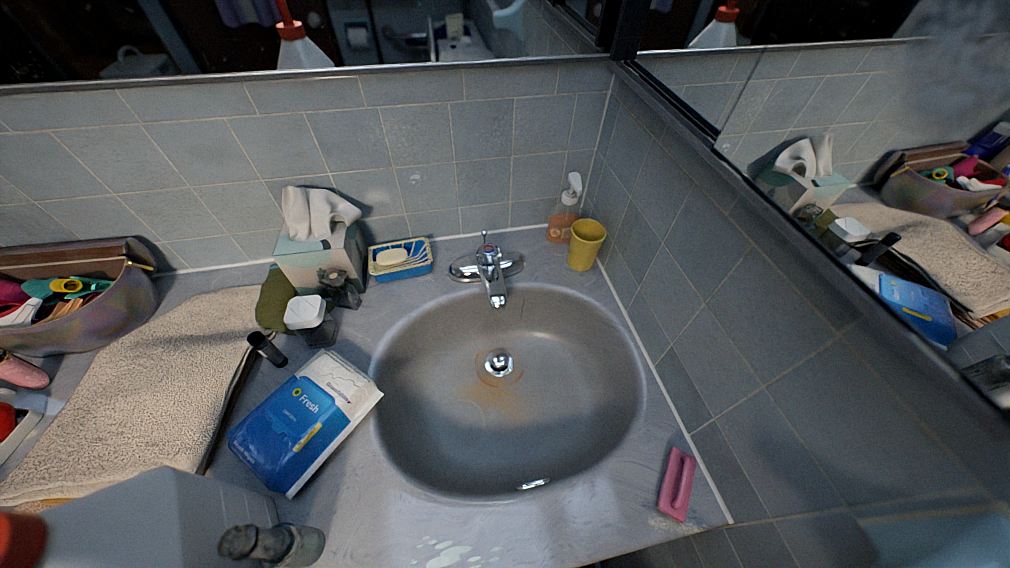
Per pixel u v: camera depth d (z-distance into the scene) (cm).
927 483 24.6
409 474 48.3
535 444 62.6
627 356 61.5
